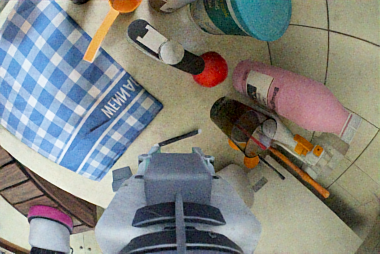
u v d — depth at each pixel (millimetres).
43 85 126
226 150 432
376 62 100
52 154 174
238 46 268
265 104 249
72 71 147
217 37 238
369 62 113
